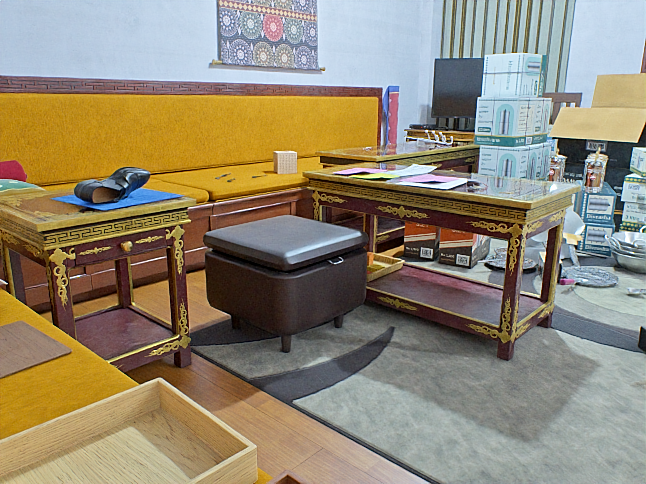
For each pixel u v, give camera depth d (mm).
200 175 3363
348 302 2062
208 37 3618
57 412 836
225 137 3734
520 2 4898
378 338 2105
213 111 3621
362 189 2223
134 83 3195
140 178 1735
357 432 1513
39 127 2827
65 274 1510
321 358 1940
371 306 2428
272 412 1620
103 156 3112
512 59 3508
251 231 2059
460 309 2115
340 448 1456
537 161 3598
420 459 1401
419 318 2299
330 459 1411
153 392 827
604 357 1963
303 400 1670
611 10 4378
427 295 2262
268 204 3193
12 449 689
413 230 3124
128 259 2070
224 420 1578
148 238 1682
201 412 747
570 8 4608
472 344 2059
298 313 1856
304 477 1344
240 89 3782
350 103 4664
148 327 1929
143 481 677
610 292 2626
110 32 3125
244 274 1917
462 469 1365
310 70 4386
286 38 4095
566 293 2608
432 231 3069
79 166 3020
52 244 1456
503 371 1857
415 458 1405
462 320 2028
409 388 1744
